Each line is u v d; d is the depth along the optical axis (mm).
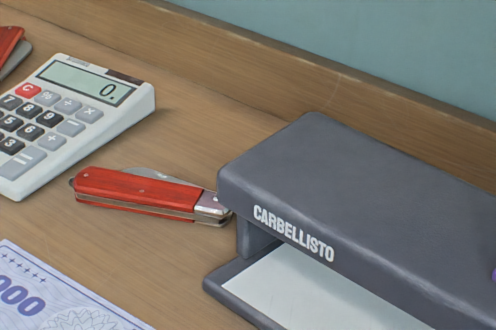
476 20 551
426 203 439
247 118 686
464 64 572
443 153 593
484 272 395
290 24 660
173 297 507
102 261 533
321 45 648
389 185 452
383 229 423
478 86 572
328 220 430
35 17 852
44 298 502
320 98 647
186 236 557
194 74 729
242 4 684
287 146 484
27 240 549
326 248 427
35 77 695
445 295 385
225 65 700
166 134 663
